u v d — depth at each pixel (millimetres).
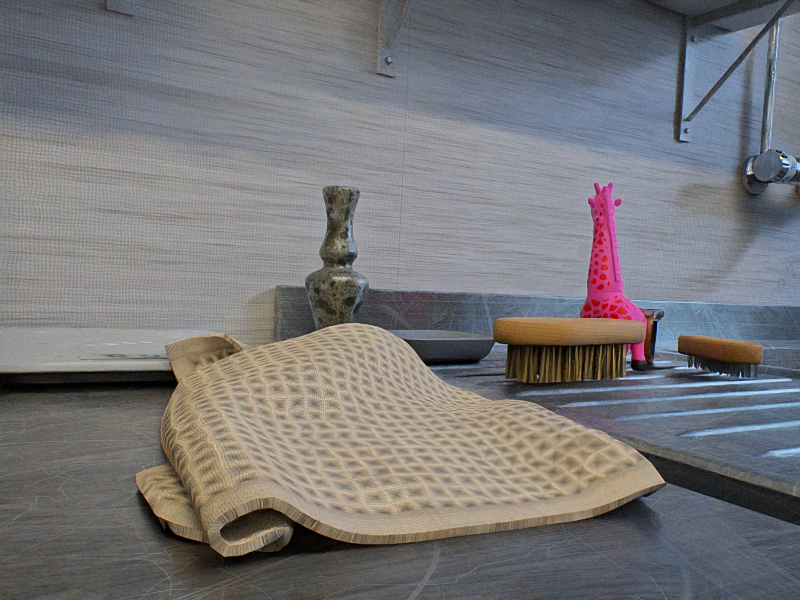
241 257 714
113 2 634
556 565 183
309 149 746
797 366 1070
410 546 191
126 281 657
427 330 746
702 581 178
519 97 892
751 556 197
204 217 692
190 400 257
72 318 635
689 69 1051
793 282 1236
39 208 617
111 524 196
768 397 559
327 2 748
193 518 192
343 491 207
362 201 783
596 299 700
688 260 1084
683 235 1075
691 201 1080
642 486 231
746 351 646
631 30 991
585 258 969
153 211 667
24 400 364
